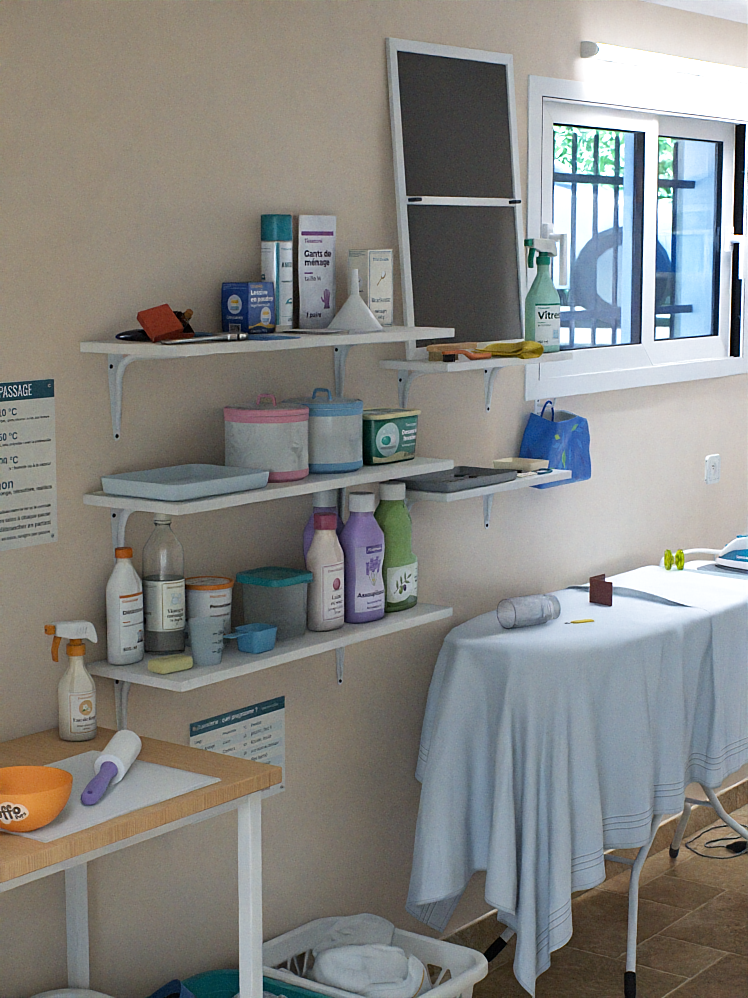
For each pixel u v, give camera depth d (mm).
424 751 4273
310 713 4007
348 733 4124
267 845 3926
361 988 3671
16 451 3262
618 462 5005
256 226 3731
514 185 4416
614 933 4739
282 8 3738
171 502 3289
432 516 4317
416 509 4263
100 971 3547
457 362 4025
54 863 2712
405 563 3929
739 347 5573
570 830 4022
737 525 5630
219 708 3764
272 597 3870
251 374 3757
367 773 4195
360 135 3979
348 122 3942
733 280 5544
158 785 3008
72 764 3129
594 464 4901
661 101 5019
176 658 3382
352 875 4181
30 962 3395
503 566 4583
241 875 3141
